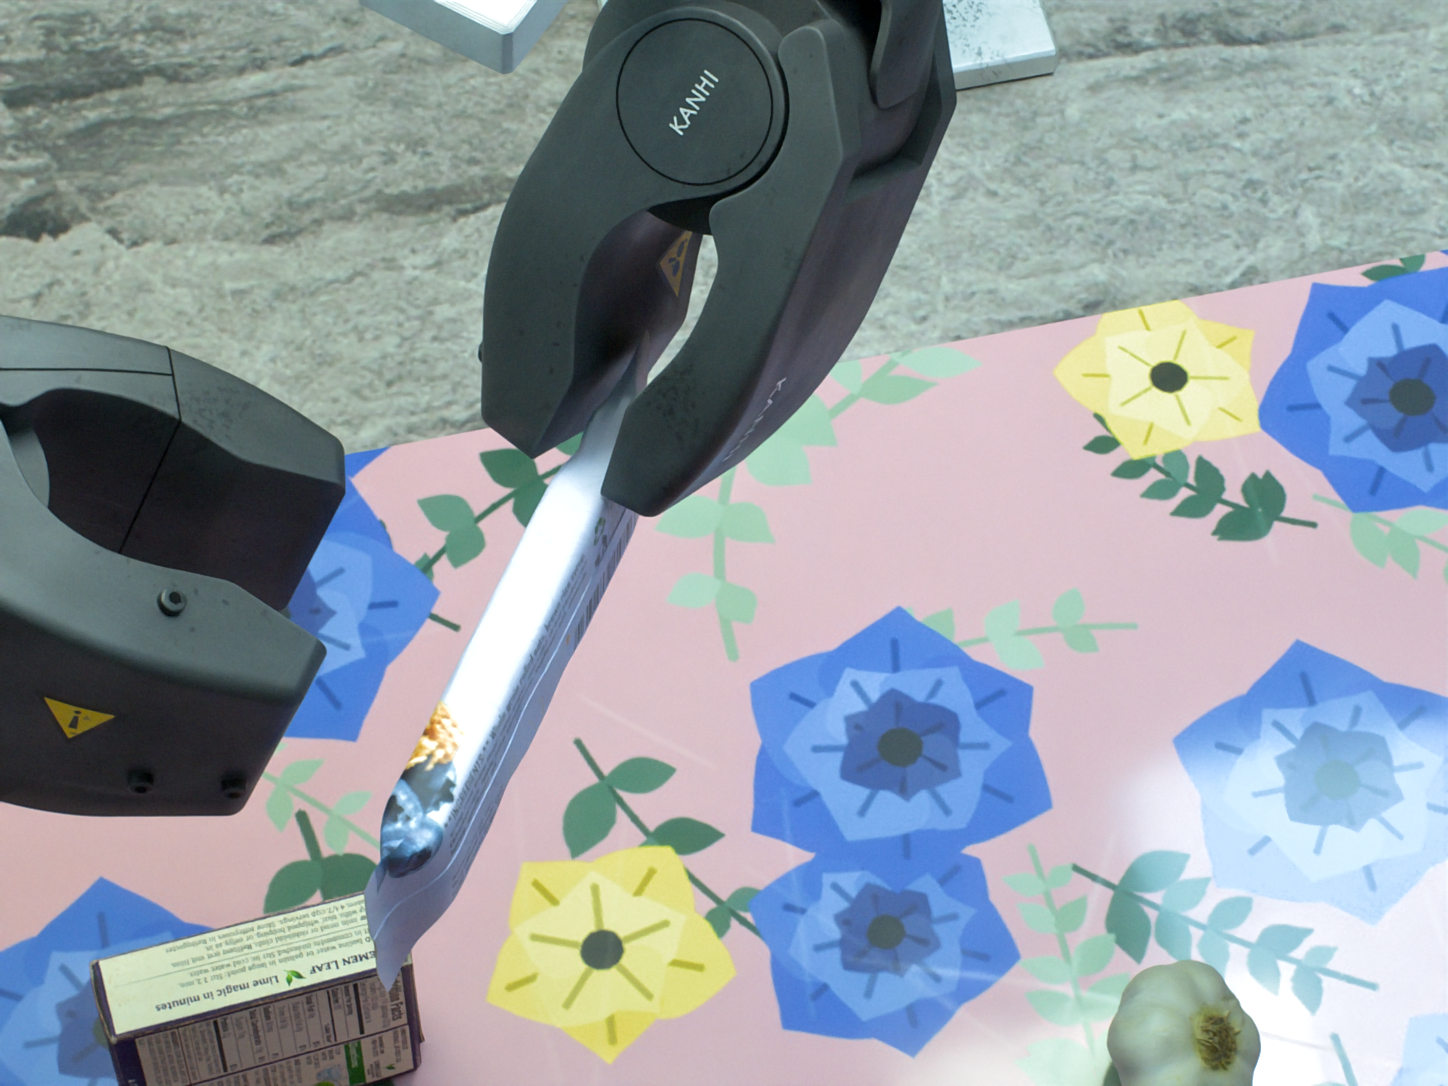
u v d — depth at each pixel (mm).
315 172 1391
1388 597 1306
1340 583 1308
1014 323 1363
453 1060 1217
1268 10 1434
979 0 1418
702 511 1319
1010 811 1263
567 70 1416
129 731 906
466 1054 1218
